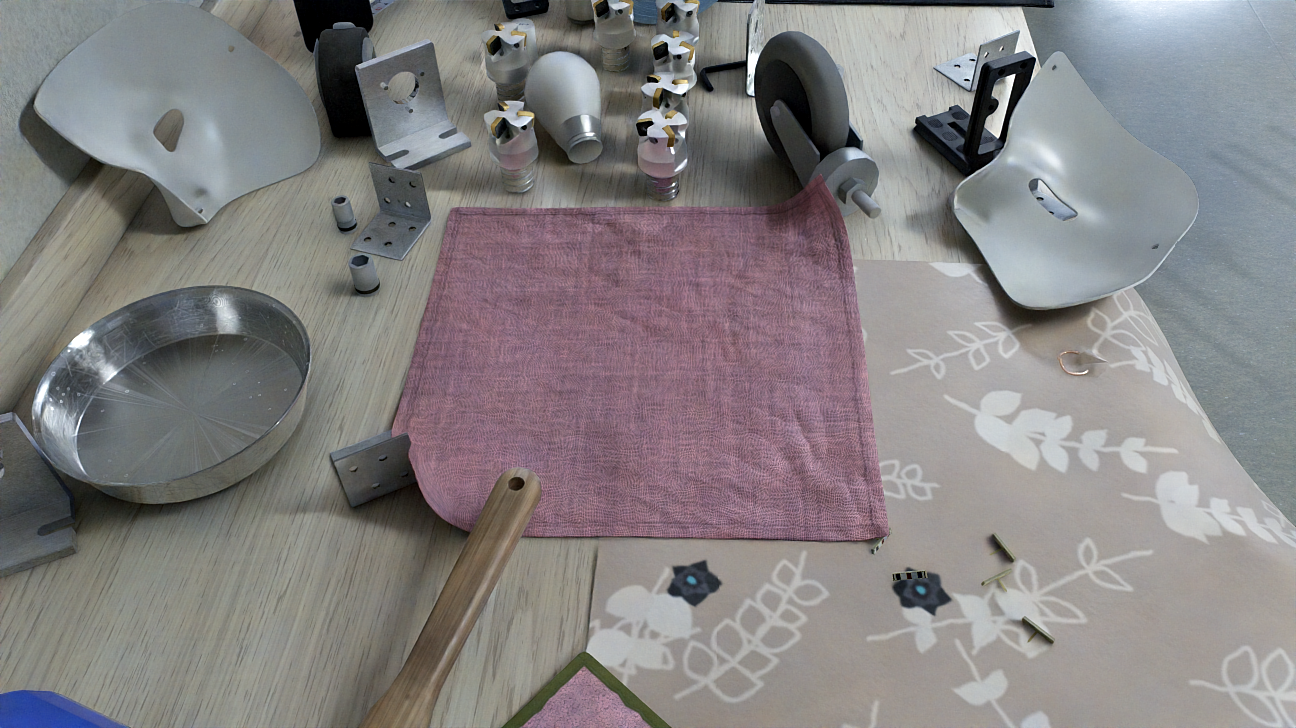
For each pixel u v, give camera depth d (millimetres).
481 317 682
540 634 530
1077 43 2569
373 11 935
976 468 591
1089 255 696
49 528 578
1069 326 663
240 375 638
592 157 790
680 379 640
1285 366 1844
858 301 684
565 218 748
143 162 718
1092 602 533
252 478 600
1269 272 2006
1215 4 2678
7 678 520
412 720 463
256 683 515
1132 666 509
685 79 801
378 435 617
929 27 913
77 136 682
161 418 617
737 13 937
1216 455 616
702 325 671
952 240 724
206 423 613
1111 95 2416
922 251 717
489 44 800
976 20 919
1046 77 723
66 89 692
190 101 758
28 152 666
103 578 558
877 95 845
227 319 658
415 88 797
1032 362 644
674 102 754
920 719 494
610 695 503
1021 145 725
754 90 779
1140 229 686
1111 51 2541
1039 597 535
